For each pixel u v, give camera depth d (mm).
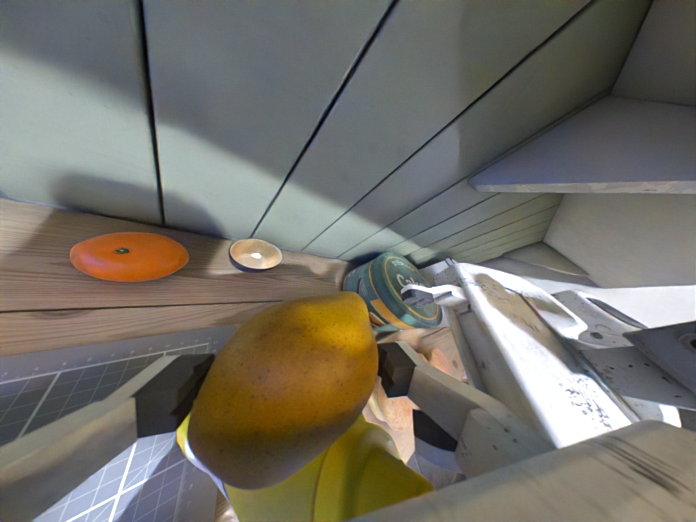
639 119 135
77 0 74
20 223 140
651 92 130
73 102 101
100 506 94
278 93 113
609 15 106
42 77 91
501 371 87
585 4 100
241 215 214
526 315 111
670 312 422
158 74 97
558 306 115
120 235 145
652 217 208
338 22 91
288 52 97
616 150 140
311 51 98
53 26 78
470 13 95
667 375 66
